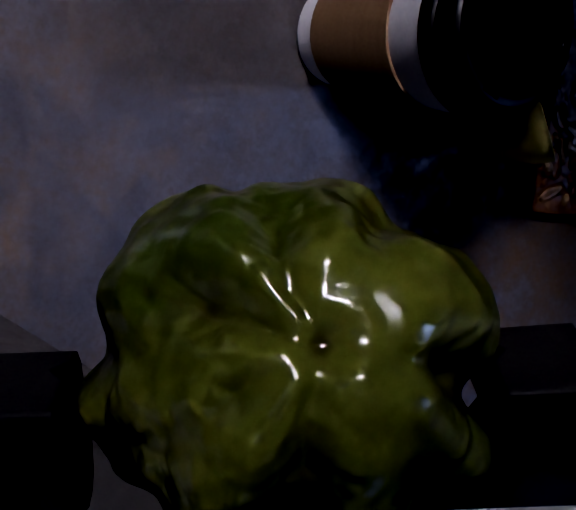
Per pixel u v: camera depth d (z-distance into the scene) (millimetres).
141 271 93
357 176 491
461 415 88
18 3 400
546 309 569
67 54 413
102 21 417
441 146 510
